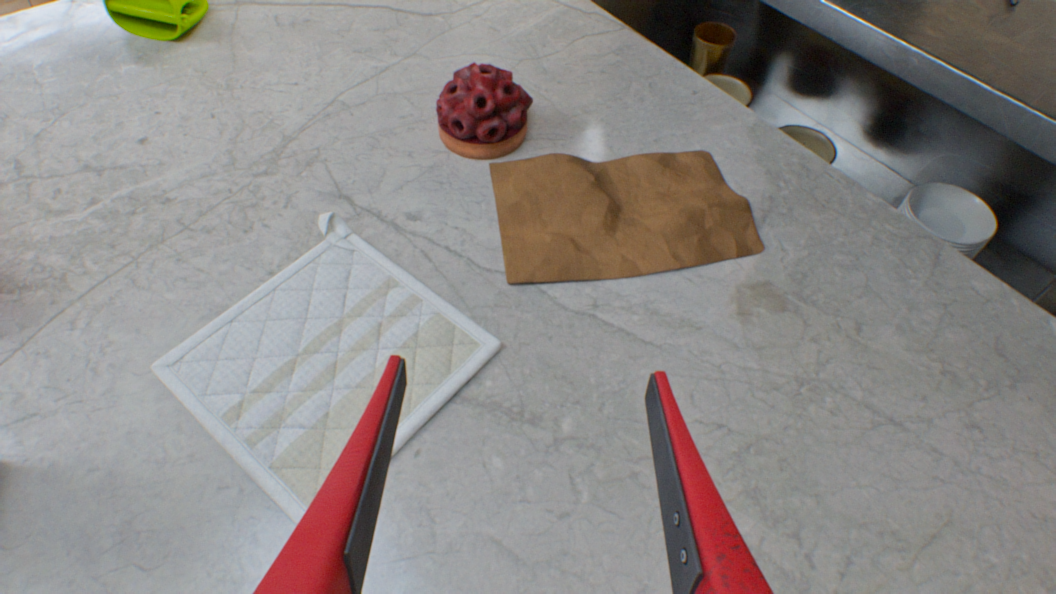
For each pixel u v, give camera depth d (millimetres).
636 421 481
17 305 538
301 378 492
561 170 625
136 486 444
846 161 1123
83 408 480
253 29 808
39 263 567
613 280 565
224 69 753
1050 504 447
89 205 612
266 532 427
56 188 625
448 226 602
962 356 522
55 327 525
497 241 592
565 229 599
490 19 831
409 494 444
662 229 596
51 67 751
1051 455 469
